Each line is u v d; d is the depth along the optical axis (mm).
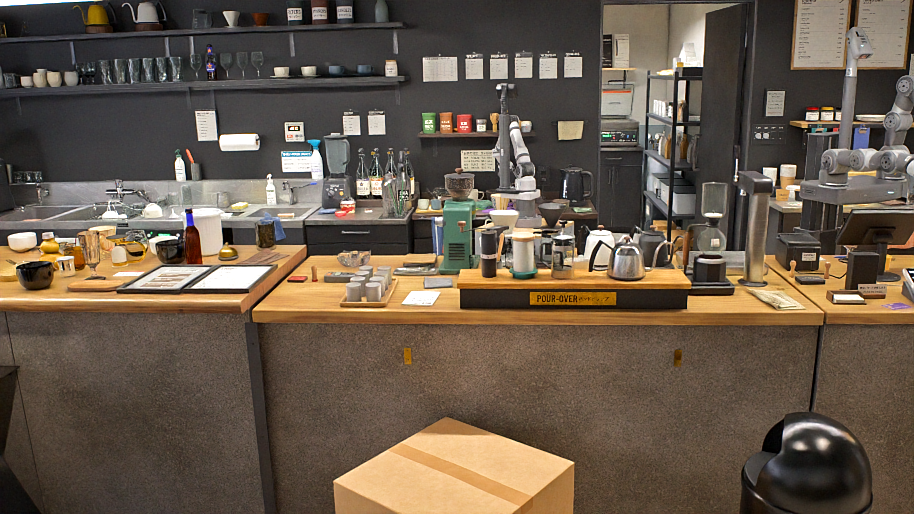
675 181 6206
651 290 2346
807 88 4322
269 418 2567
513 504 1973
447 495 2022
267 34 4485
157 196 4730
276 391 2538
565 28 4345
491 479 2097
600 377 2434
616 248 2380
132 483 2647
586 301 2369
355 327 2455
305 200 4661
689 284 2325
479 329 2423
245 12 4461
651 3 4338
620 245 2374
